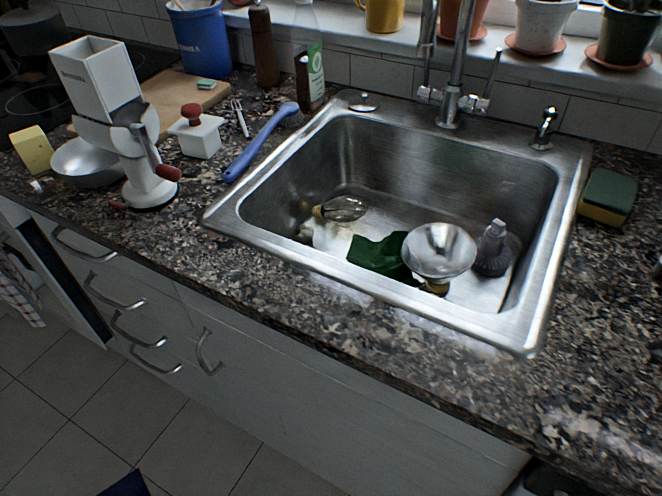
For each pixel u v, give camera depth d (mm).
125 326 1133
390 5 858
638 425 442
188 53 1000
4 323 1694
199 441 1346
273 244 645
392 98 943
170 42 1198
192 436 1358
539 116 831
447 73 867
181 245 655
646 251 608
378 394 636
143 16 1186
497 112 867
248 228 672
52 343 1620
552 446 432
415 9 971
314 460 1045
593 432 439
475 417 462
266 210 796
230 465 1293
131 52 1187
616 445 429
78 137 791
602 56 740
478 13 799
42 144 782
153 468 1295
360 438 791
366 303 566
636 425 442
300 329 542
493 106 863
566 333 522
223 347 847
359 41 905
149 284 830
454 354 508
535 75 777
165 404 1435
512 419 452
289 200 855
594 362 493
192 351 971
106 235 678
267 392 890
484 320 537
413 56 867
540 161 768
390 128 882
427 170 896
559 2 709
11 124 931
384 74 938
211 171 786
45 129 909
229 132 879
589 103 772
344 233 904
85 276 1021
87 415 1418
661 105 710
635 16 664
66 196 753
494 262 796
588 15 819
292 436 1006
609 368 487
